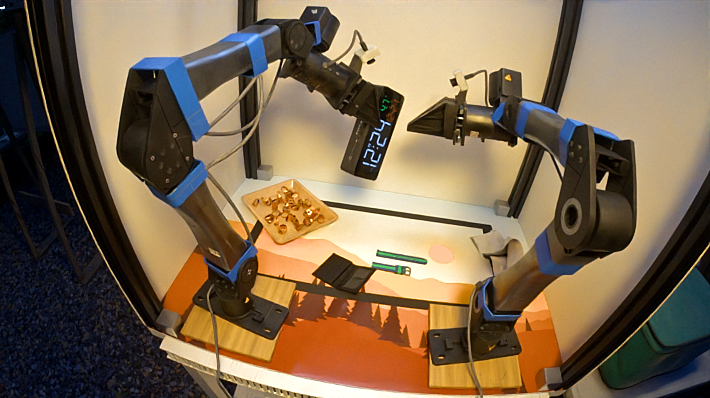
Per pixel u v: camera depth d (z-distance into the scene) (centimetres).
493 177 87.4
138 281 44.4
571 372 41.4
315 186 94.7
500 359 50.5
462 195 92.5
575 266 30.4
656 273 28.2
